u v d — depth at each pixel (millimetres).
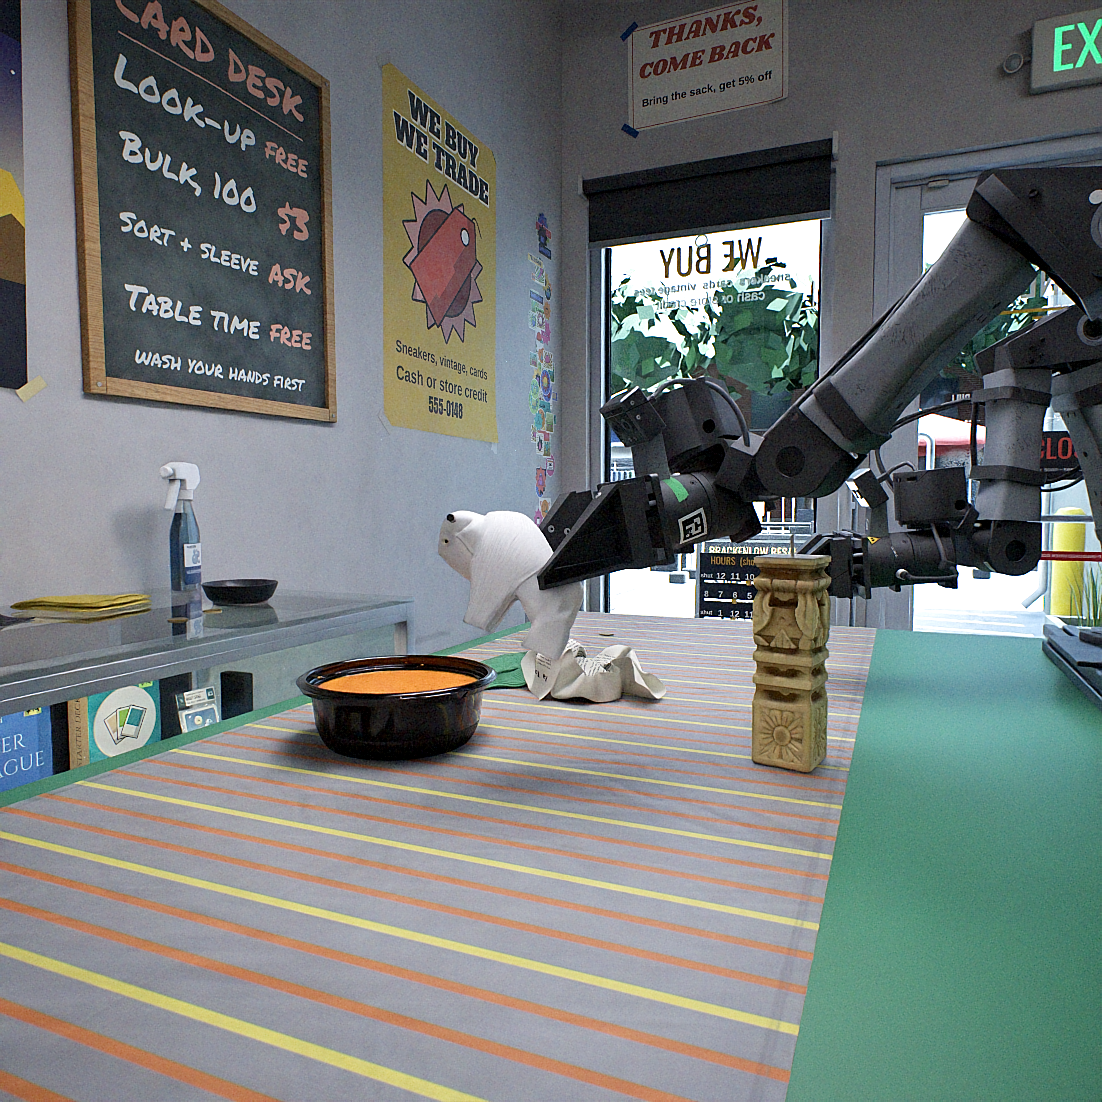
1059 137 2461
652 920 429
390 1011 352
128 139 1369
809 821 561
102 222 1329
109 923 426
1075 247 506
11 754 1127
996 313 583
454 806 589
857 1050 328
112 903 447
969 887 467
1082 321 883
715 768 673
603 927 422
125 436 1389
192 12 1483
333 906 444
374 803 595
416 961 391
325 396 1845
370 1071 315
